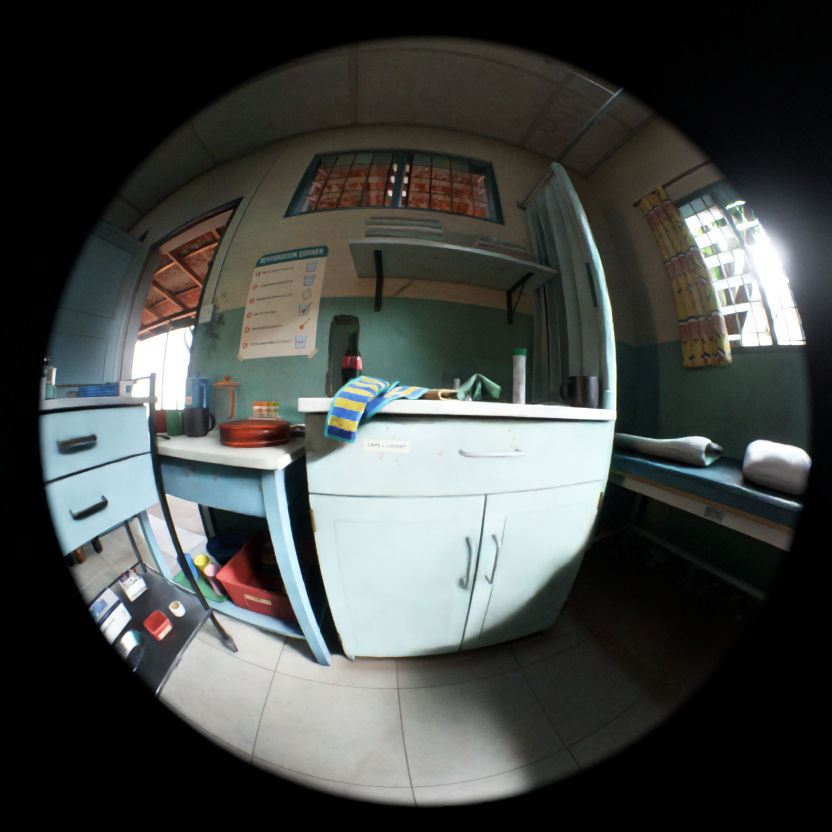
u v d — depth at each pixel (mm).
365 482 435
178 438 433
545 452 481
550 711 231
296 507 851
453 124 715
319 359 826
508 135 744
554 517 497
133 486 214
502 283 824
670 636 268
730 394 417
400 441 438
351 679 410
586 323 618
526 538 491
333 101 380
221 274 713
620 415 1034
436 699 359
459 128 751
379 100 456
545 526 496
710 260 346
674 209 344
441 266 738
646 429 986
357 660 498
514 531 484
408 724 257
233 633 425
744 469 178
